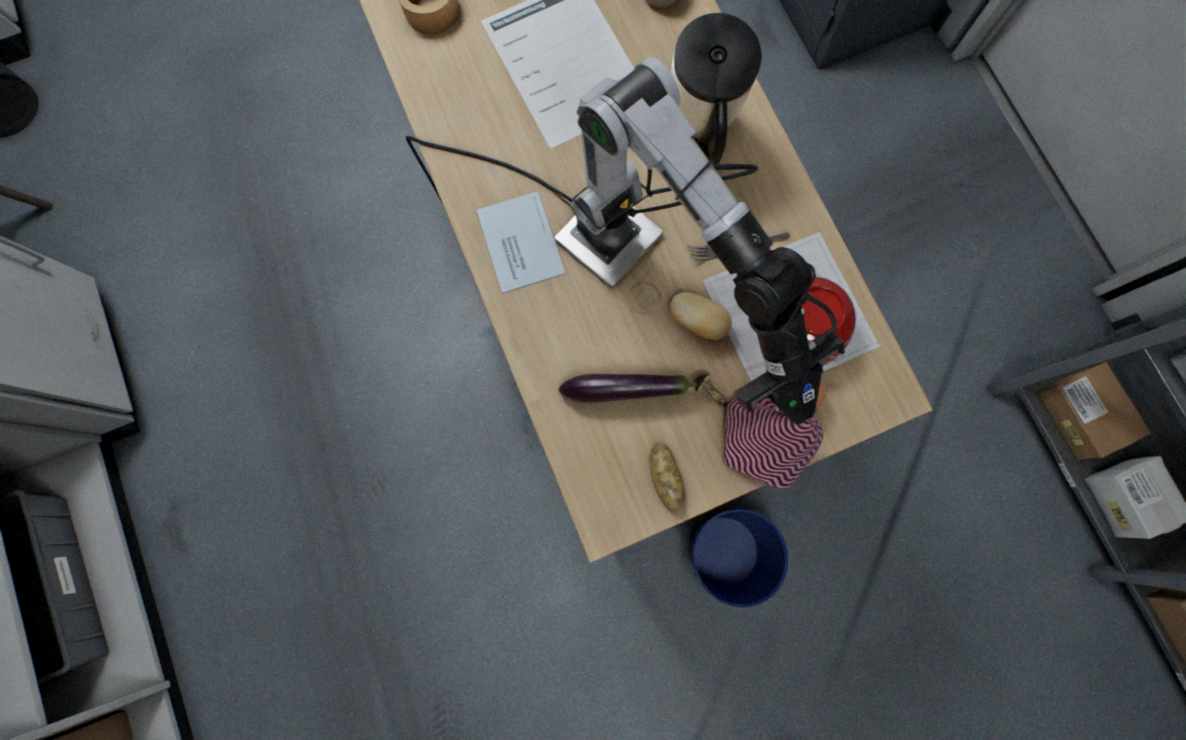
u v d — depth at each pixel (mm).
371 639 1825
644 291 1103
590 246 1098
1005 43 2081
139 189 2090
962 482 1914
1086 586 1858
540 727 1781
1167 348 1396
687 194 689
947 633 1832
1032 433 1943
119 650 1716
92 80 2167
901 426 1946
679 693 1799
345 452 1927
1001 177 2106
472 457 1925
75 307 1781
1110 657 1820
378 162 2111
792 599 1849
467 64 1188
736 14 2222
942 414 1954
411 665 1812
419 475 1914
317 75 2172
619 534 1025
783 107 2154
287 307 2014
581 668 1811
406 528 1884
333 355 1985
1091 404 1727
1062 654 1822
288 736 1775
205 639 1824
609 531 1026
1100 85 1839
